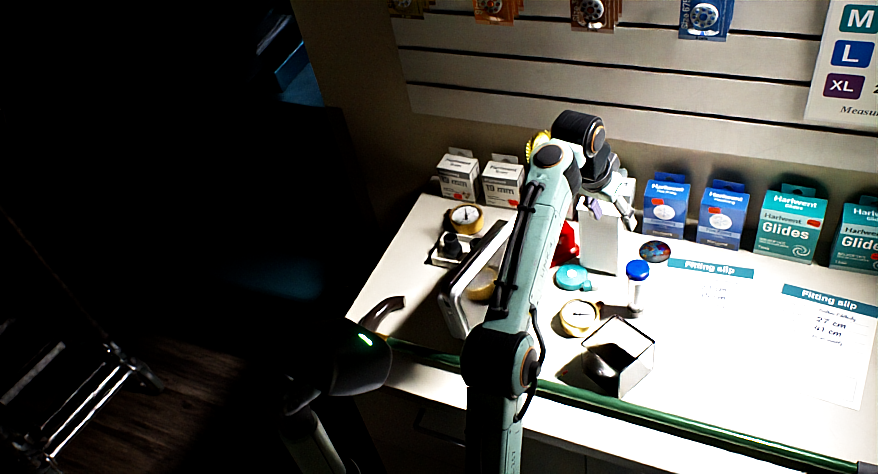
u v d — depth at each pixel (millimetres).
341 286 2039
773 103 1105
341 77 1474
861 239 1162
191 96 2995
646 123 1225
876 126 1058
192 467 2215
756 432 1056
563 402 1143
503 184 1412
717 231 1274
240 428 2281
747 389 1105
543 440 1131
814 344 1135
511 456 764
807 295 1198
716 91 1130
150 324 2654
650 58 1136
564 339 1223
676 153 1269
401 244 1443
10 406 2503
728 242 1281
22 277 2956
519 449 783
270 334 2523
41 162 3511
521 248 763
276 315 2578
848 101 1048
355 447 2166
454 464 1408
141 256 2918
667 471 1043
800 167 1188
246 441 2245
